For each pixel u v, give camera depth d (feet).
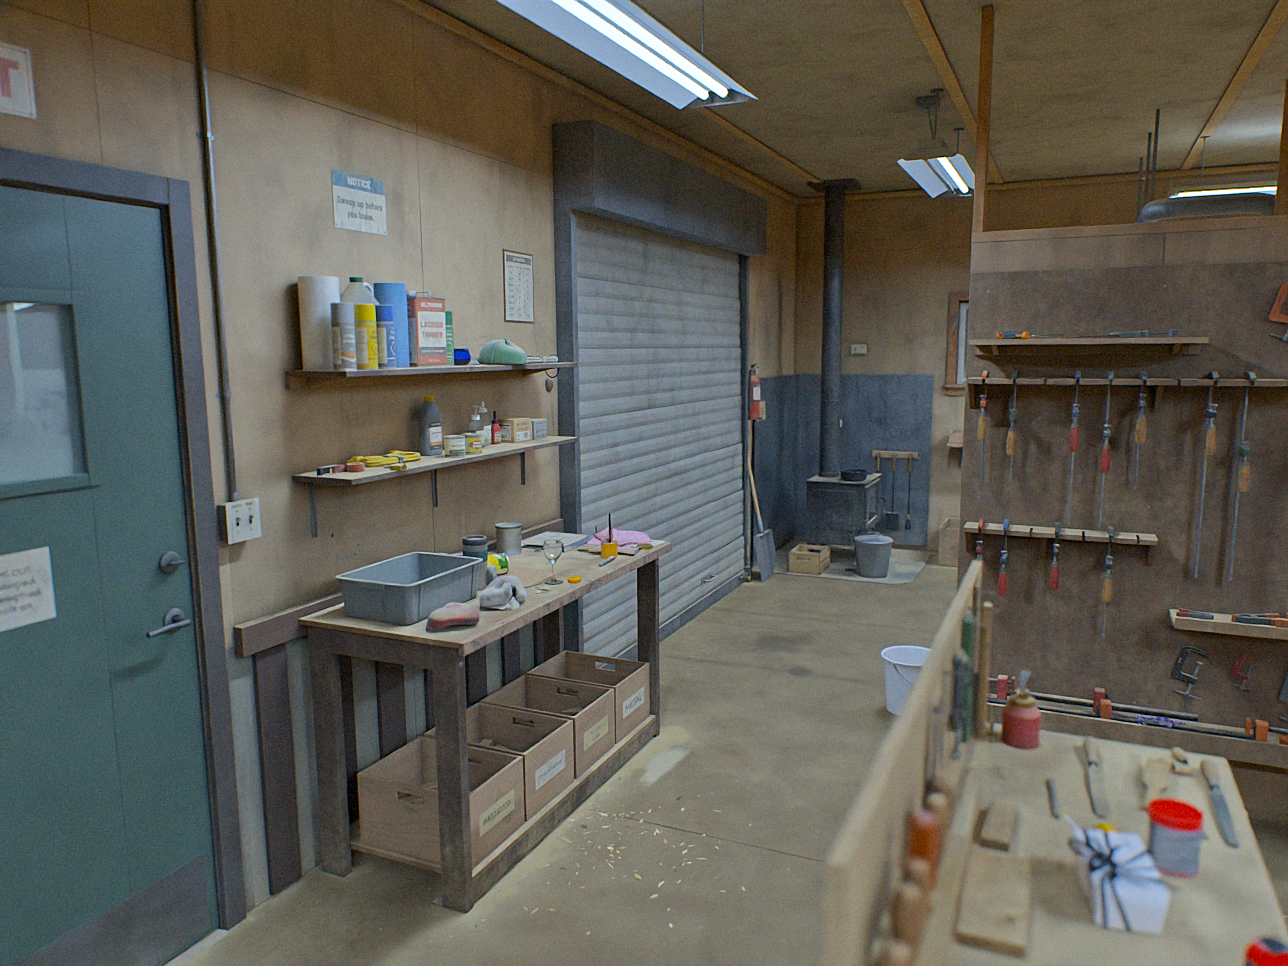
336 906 9.307
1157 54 12.978
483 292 12.262
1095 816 5.351
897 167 21.037
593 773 11.531
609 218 14.710
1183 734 10.367
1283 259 10.164
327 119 9.589
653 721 13.164
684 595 18.673
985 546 11.831
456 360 11.356
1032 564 11.625
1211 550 10.786
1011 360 11.400
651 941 8.720
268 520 9.173
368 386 10.366
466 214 11.832
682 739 13.211
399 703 11.062
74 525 7.396
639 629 13.164
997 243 11.338
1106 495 11.167
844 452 25.602
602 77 13.875
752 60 13.108
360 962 8.451
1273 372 10.296
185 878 8.530
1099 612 11.379
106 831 7.793
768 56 12.934
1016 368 11.389
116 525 7.723
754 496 22.140
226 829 8.840
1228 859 4.894
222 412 8.607
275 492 9.234
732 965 8.371
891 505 25.265
